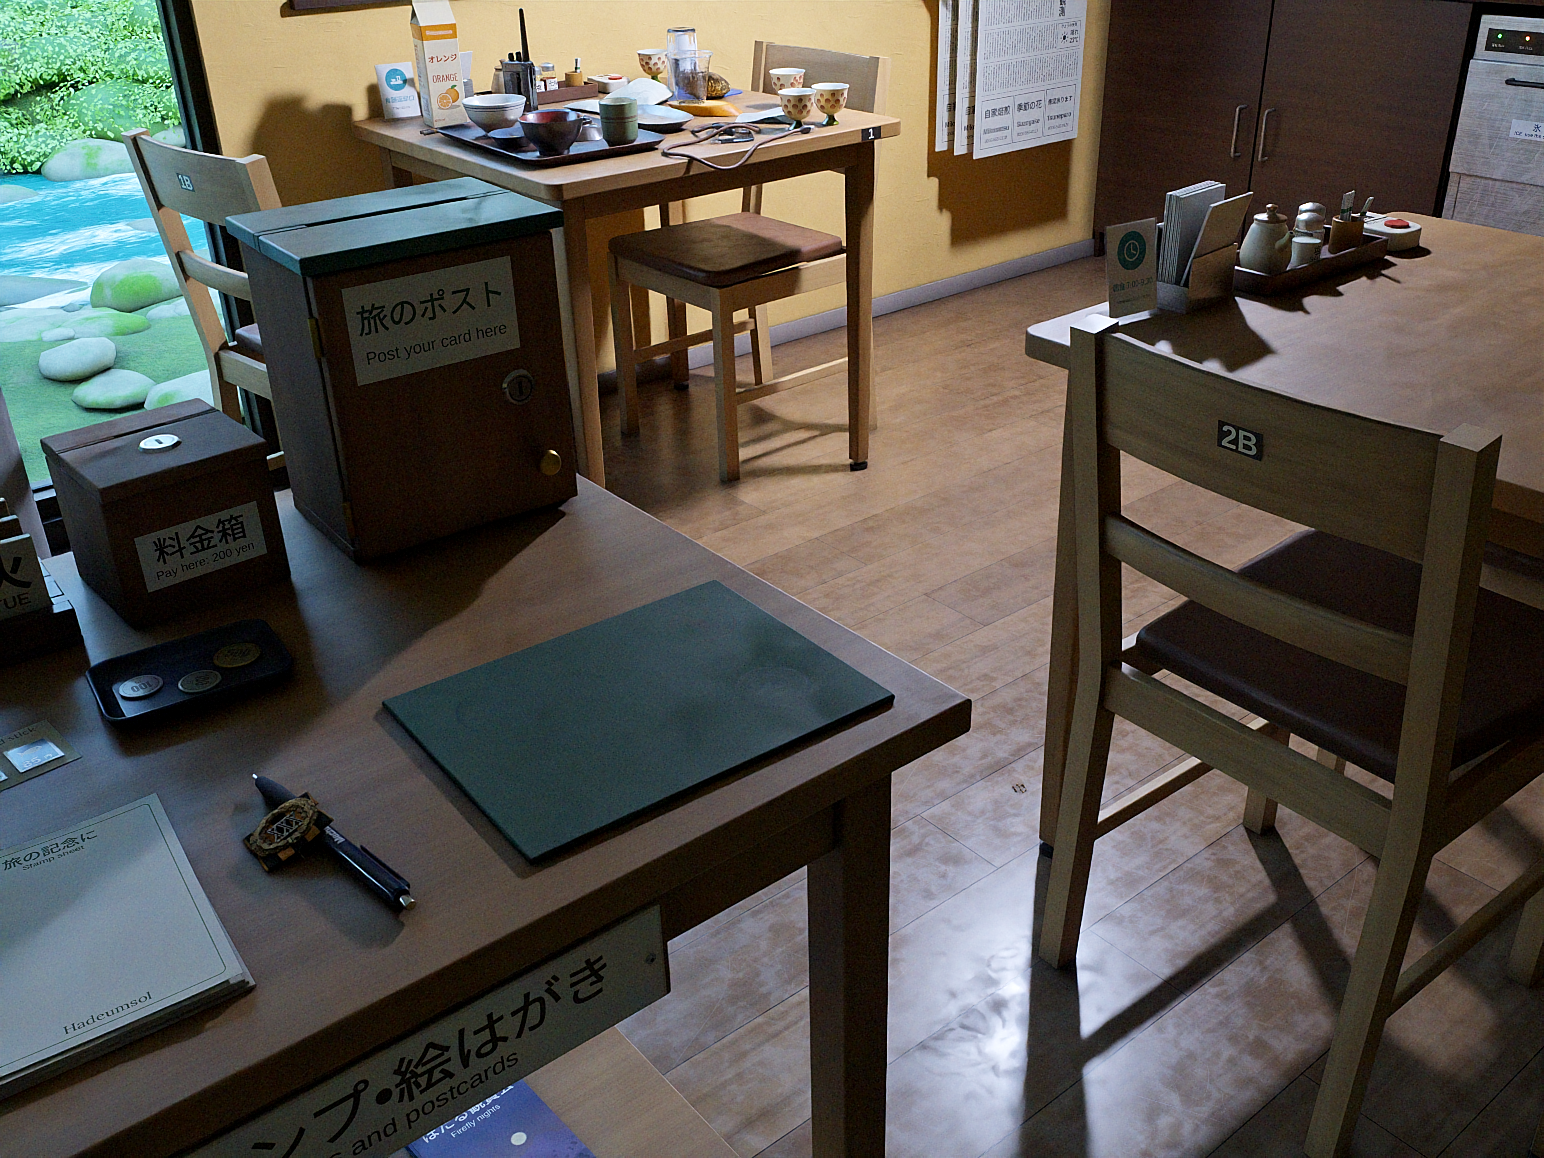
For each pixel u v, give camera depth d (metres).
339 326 0.833
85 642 0.830
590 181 2.284
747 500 2.876
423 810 0.679
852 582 2.555
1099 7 4.069
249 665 0.795
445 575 0.894
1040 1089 1.524
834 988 0.839
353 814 0.678
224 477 0.844
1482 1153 1.439
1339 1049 1.376
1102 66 4.166
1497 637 1.473
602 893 0.627
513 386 0.916
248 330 2.496
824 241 2.944
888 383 3.459
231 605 0.866
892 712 0.745
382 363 0.857
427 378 0.879
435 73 2.653
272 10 2.653
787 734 0.722
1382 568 1.613
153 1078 0.536
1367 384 1.376
